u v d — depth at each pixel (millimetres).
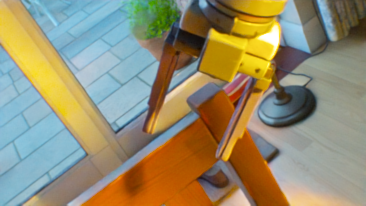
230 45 373
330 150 1801
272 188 645
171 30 424
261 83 420
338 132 1852
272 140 1981
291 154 1874
